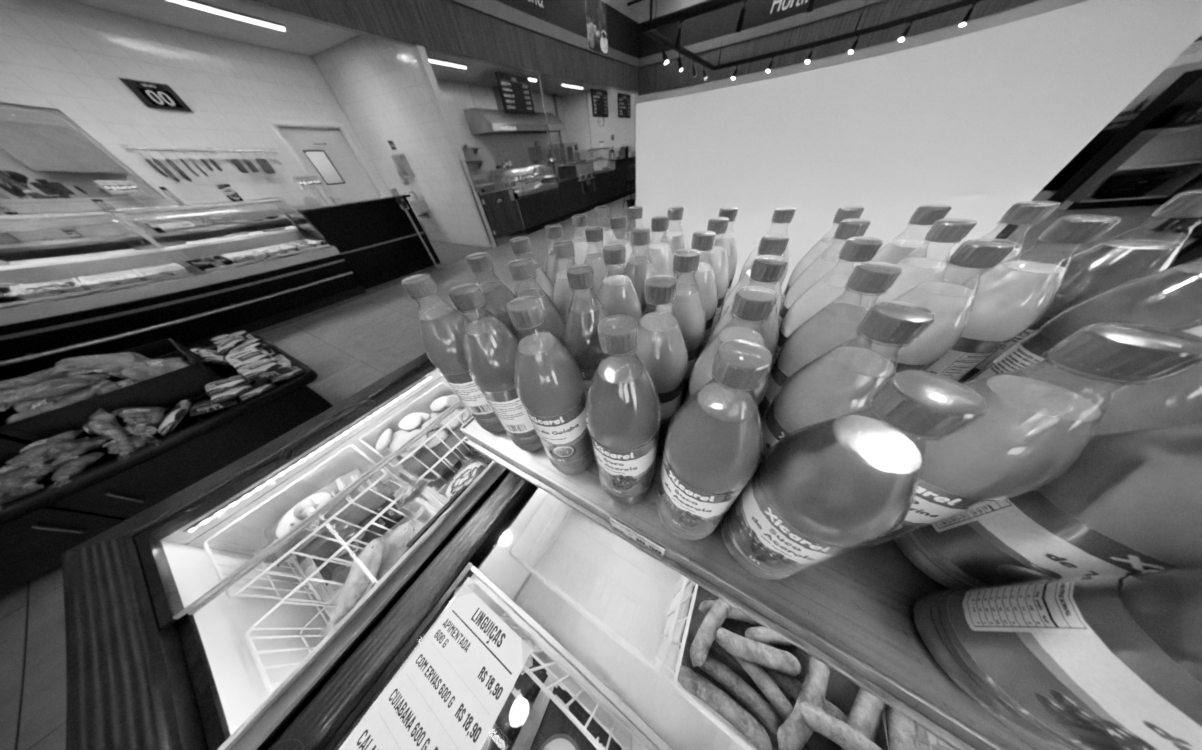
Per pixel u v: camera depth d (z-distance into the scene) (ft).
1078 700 0.600
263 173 15.665
